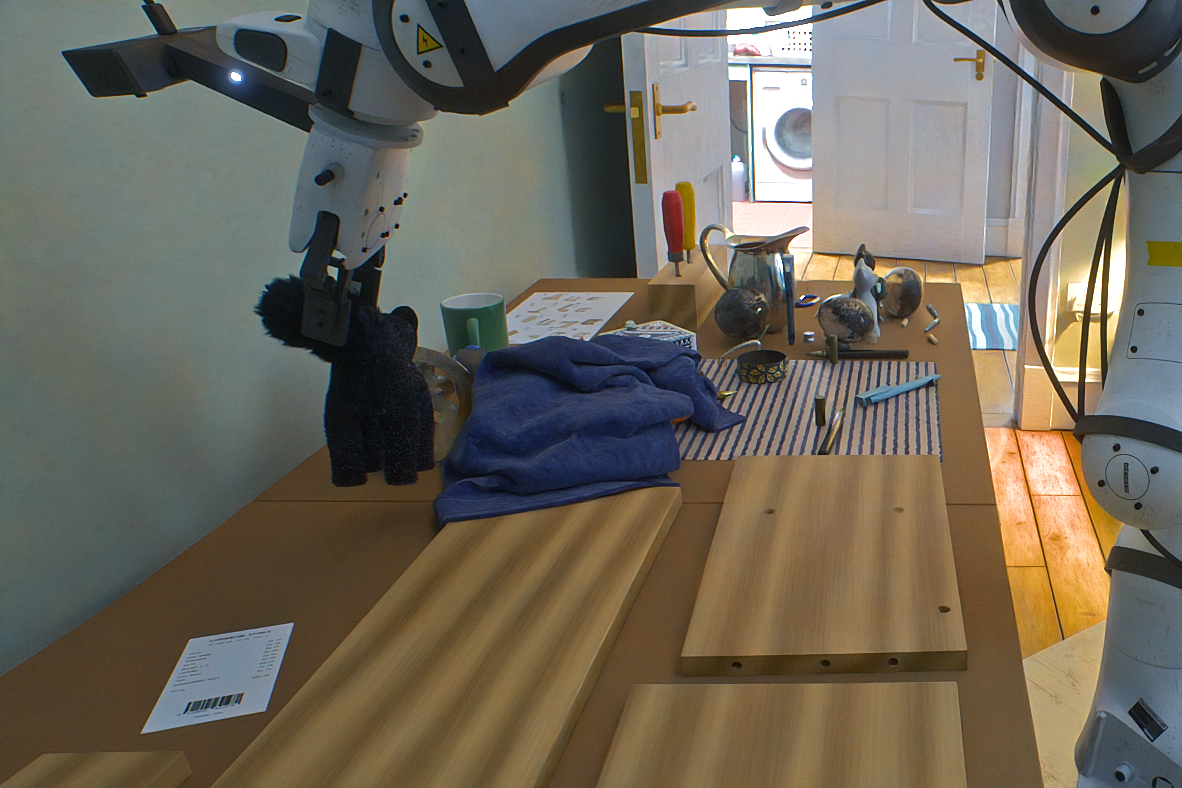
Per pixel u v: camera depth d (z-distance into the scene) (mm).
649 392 1052
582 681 680
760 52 6344
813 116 4843
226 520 868
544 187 1765
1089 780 894
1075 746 945
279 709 645
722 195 2632
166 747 601
